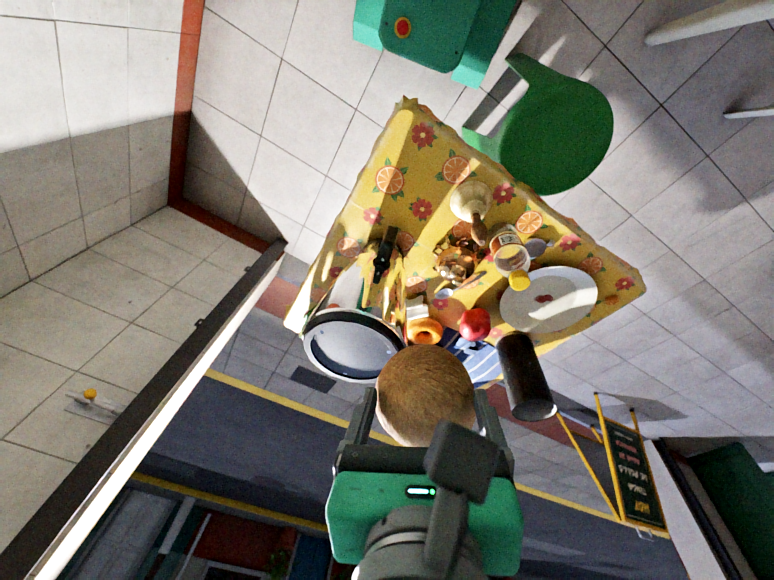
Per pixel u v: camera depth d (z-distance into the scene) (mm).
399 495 158
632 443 2028
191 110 1197
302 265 1668
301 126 1193
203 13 988
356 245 644
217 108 1182
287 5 954
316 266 695
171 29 910
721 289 1464
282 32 1001
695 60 922
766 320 1558
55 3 603
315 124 1183
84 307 932
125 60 823
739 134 1035
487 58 885
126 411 768
